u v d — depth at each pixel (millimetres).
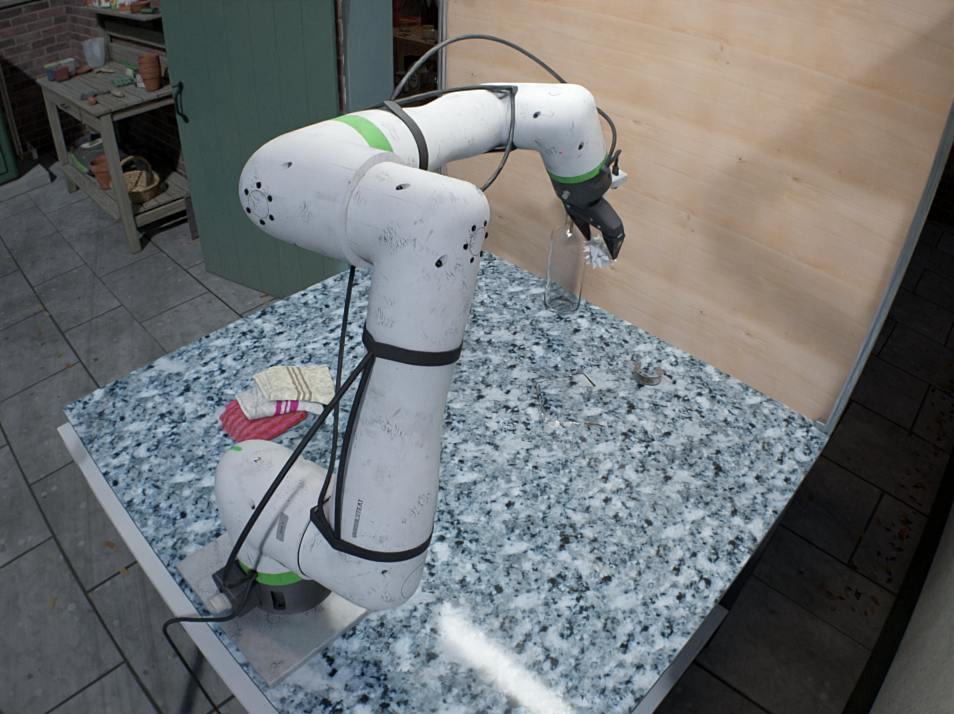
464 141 906
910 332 3220
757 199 1199
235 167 2801
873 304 1119
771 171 1153
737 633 1872
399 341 639
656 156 1314
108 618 1794
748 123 1141
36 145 4757
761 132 1131
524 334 1513
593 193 1040
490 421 1285
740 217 1243
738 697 1707
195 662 1722
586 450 1234
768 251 1232
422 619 946
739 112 1143
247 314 3066
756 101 1109
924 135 921
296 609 916
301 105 2433
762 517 1116
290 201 646
